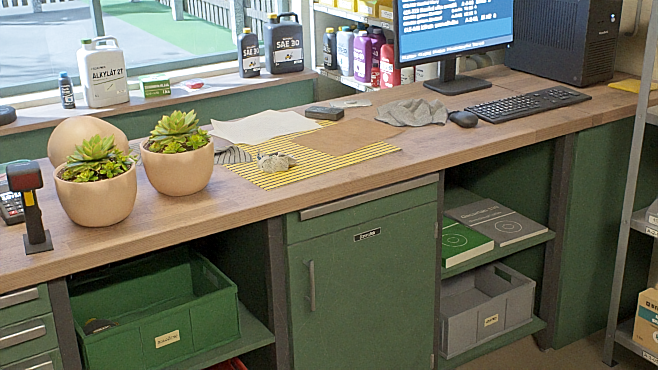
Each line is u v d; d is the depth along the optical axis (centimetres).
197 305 190.3
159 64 389.4
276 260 195.9
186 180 182.5
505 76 282.1
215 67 397.2
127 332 182.0
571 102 246.8
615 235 274.1
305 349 208.5
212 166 188.1
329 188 190.7
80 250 161.9
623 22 278.9
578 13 256.4
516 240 249.9
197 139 181.3
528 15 275.5
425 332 233.1
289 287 199.0
